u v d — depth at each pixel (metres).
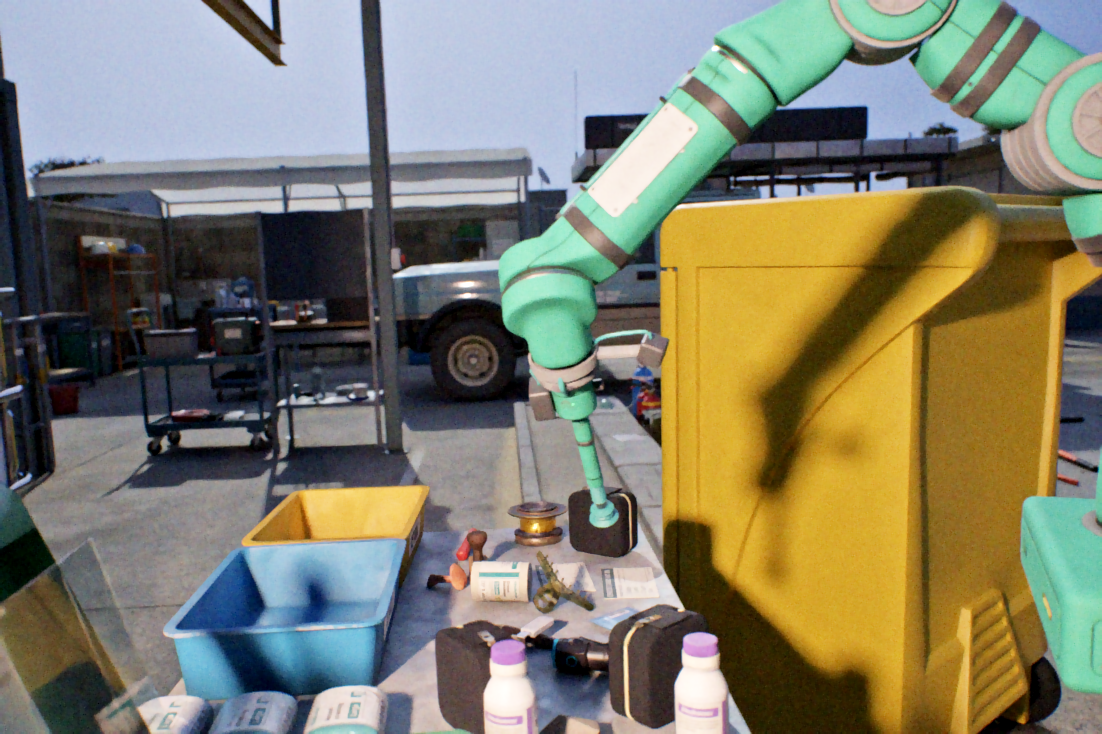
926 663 1.869
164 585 3.715
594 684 1.023
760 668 2.020
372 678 1.027
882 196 1.668
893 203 1.649
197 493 5.278
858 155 8.278
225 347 6.623
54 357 11.372
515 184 15.389
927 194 1.607
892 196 1.653
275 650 1.008
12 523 0.703
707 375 2.013
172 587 3.687
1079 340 11.595
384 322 6.113
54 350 11.363
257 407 8.621
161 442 6.974
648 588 1.311
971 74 0.772
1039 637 2.251
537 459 5.137
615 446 5.215
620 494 1.463
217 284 15.592
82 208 12.551
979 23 0.766
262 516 4.717
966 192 1.568
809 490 1.880
